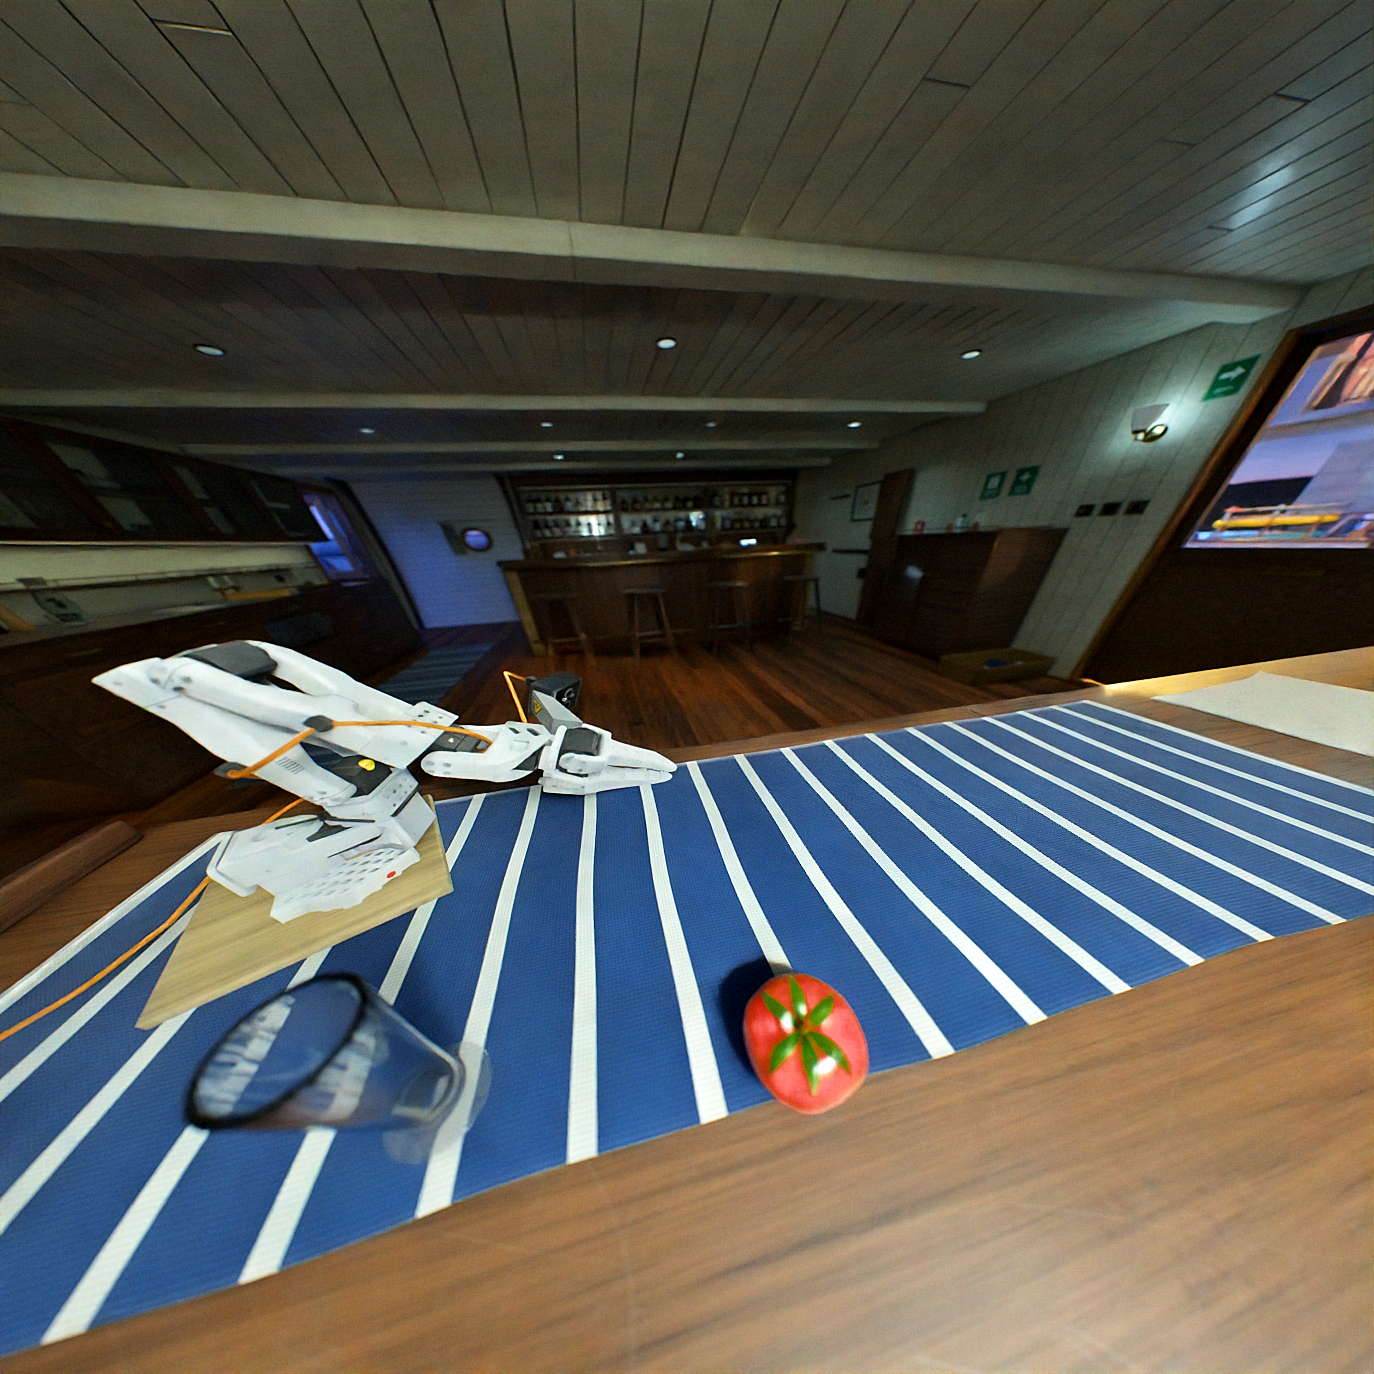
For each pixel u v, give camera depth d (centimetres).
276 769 23.0
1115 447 201.1
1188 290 134.4
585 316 136.9
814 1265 14.1
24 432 165.1
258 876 26.5
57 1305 13.9
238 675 21.2
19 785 143.0
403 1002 22.8
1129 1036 19.8
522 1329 13.2
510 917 27.7
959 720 52.2
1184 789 37.1
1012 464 249.9
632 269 106.1
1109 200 98.5
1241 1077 18.2
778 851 32.3
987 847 31.6
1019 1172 15.8
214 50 60.8
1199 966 22.7
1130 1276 13.5
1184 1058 18.9
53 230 84.7
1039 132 80.4
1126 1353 12.3
